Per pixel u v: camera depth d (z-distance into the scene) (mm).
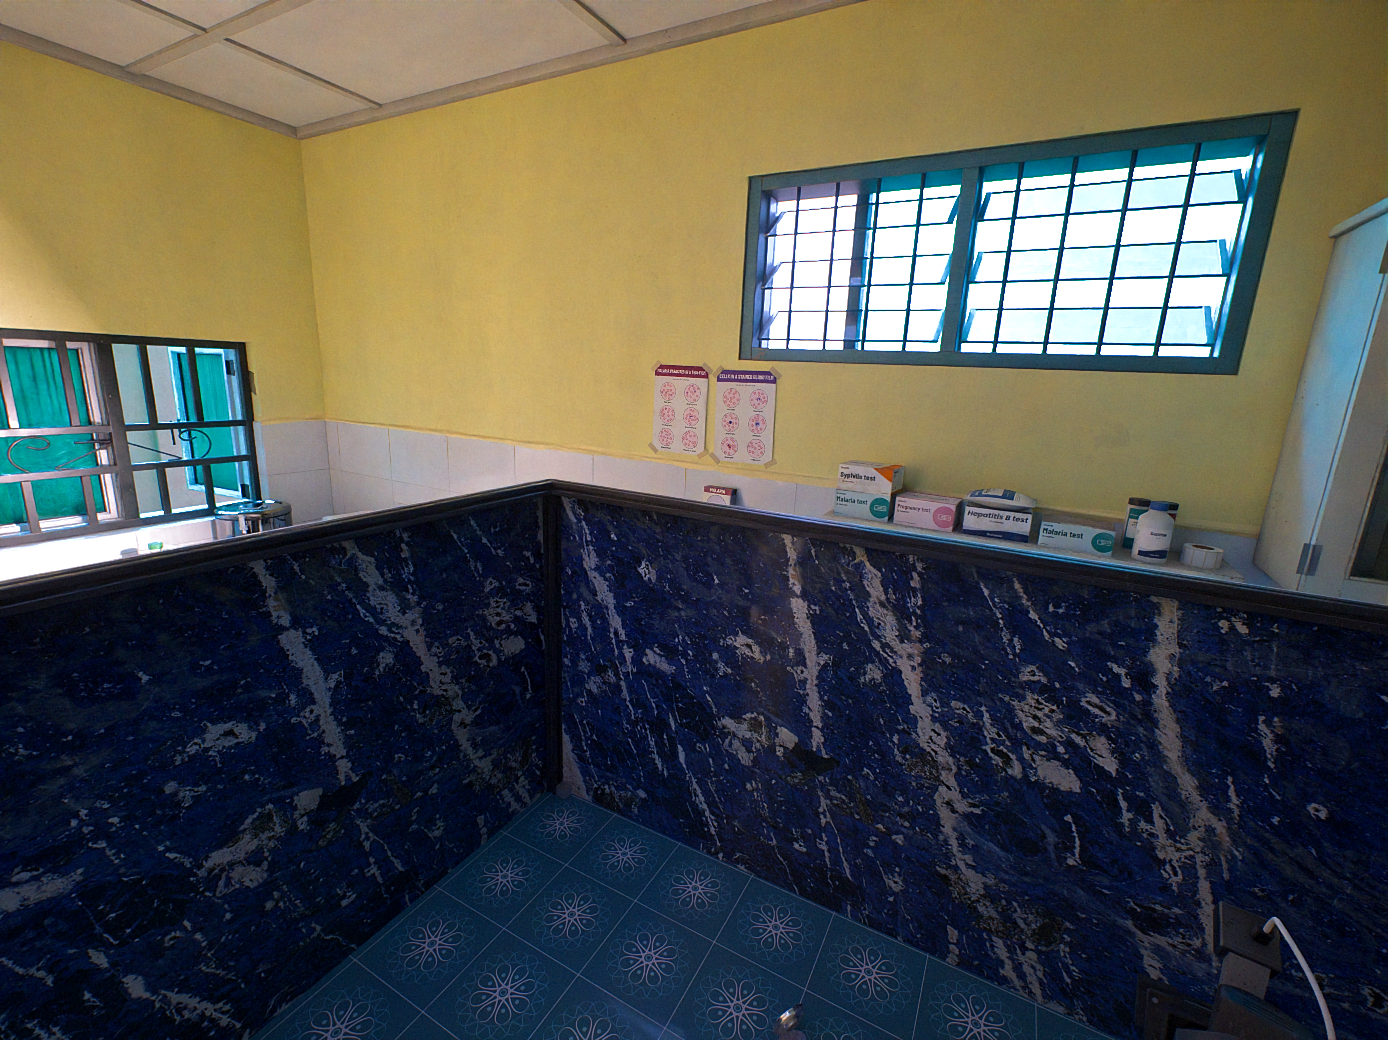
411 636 1114
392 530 1049
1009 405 1606
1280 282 1316
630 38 1910
